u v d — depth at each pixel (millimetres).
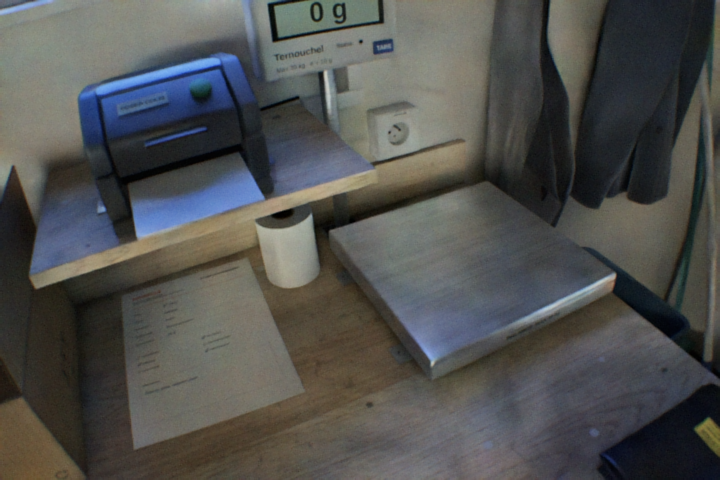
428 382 583
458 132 927
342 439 526
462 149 921
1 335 392
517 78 830
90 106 444
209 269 788
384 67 793
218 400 576
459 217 777
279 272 726
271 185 523
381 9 636
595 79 940
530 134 859
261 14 575
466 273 666
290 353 634
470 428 526
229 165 471
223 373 611
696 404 490
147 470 499
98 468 499
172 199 432
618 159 984
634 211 1356
